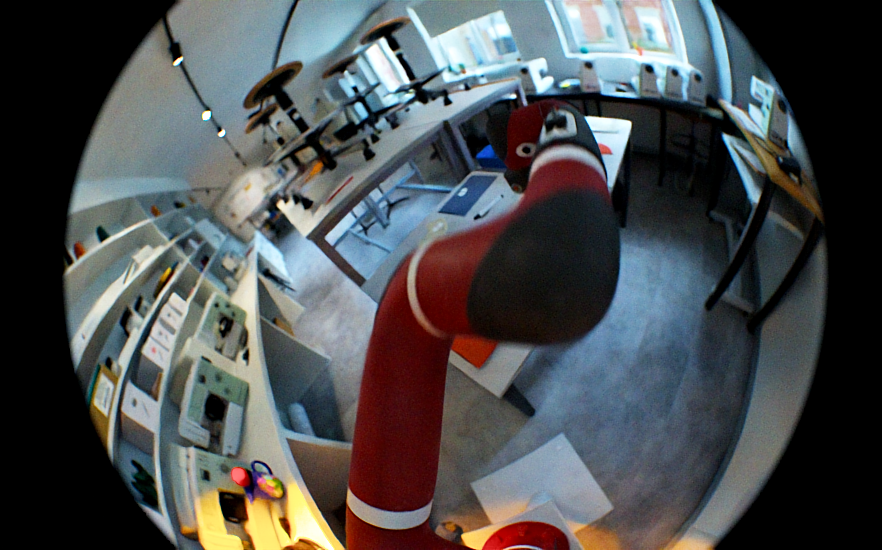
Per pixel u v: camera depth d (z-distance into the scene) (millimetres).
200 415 467
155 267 887
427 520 181
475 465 883
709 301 704
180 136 1095
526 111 375
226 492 290
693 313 780
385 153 855
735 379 435
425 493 183
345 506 882
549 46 1399
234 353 988
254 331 1031
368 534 143
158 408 301
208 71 699
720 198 924
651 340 856
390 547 136
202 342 808
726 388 455
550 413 908
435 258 201
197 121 1227
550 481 692
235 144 3401
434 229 825
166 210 1325
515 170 491
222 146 2738
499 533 308
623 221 1271
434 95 1088
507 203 757
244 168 7065
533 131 388
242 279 1856
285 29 1034
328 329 1931
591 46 1213
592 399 855
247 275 1804
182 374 576
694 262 905
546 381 1012
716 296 641
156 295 792
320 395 1507
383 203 3037
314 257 3019
